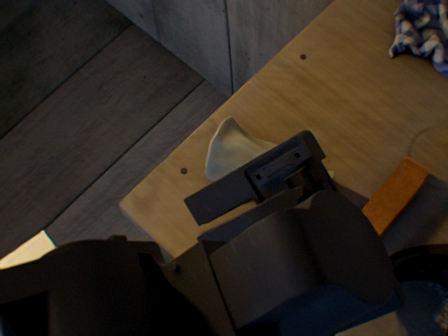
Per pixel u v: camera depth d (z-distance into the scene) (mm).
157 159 1639
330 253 294
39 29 1805
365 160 696
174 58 1750
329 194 321
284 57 748
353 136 707
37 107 1709
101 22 1805
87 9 1824
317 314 299
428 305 634
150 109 1693
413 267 620
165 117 1683
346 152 700
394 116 715
